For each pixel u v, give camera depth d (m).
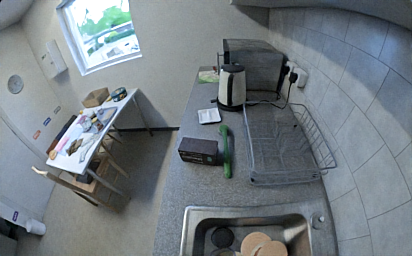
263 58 0.675
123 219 1.141
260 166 0.502
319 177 0.416
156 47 1.074
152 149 1.750
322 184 0.419
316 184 0.424
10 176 0.542
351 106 0.286
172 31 0.965
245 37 0.989
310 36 0.415
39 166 1.084
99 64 1.215
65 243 0.810
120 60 1.216
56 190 1.281
